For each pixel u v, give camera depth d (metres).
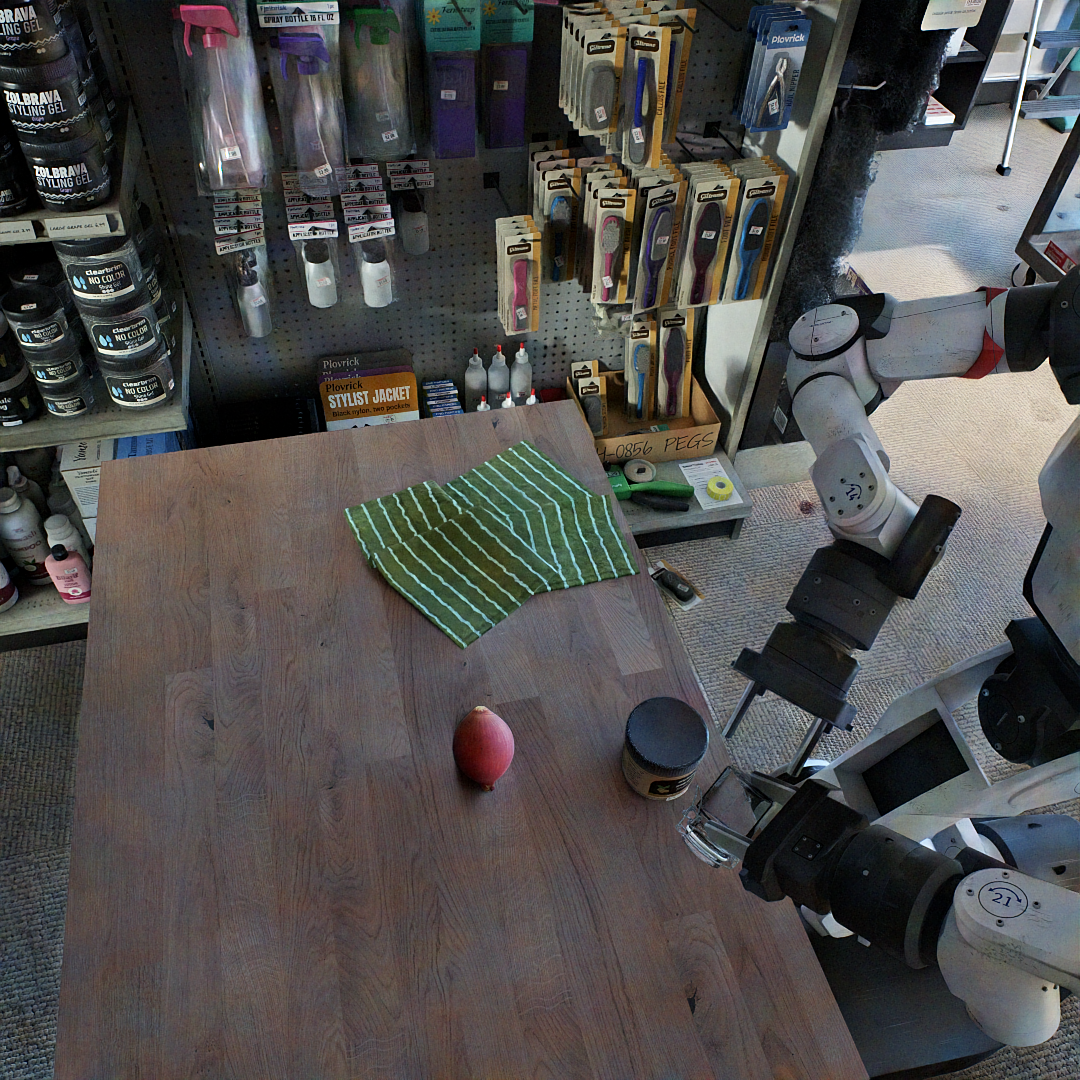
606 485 1.398
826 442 0.976
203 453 1.402
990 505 2.481
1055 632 0.924
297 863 0.988
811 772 1.230
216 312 2.007
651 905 0.977
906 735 1.150
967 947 0.652
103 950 0.920
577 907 0.971
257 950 0.927
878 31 1.567
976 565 2.333
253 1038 0.874
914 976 1.494
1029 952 0.614
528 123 1.870
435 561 1.273
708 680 2.061
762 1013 0.911
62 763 1.852
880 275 3.230
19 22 1.186
